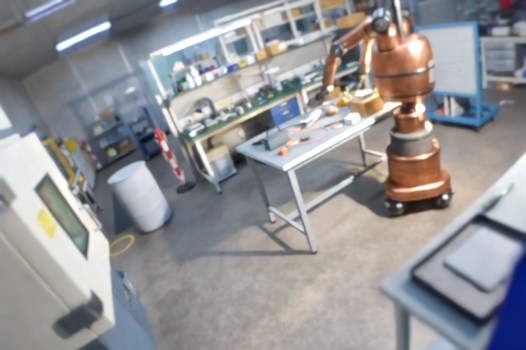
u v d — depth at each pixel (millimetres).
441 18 5124
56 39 4660
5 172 901
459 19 5358
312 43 4205
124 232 3765
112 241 3678
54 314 1040
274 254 2399
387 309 1641
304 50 4196
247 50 8489
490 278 715
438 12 5034
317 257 2200
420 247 1913
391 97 1756
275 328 1817
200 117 3860
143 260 3025
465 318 676
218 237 2887
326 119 2223
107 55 6931
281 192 3178
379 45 1585
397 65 1597
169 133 8157
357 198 2621
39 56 5121
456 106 2960
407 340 975
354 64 3853
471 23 2181
